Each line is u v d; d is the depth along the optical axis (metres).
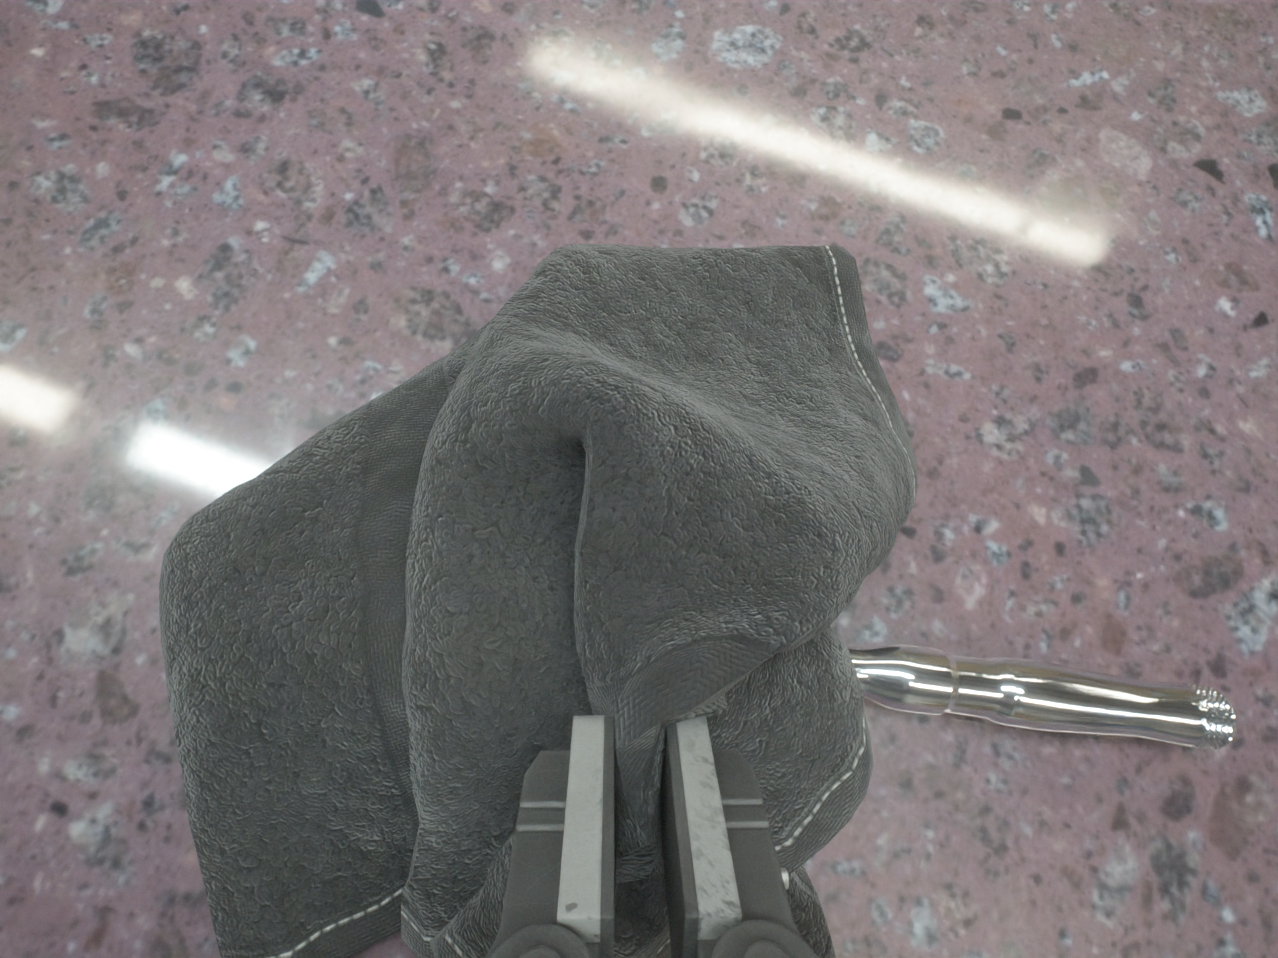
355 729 0.136
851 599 0.129
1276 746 0.173
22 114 0.201
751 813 0.100
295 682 0.135
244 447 0.177
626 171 0.210
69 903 0.146
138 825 0.151
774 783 0.132
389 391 0.168
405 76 0.214
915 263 0.207
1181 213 0.220
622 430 0.116
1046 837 0.163
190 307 0.187
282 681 0.135
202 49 0.212
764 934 0.078
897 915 0.156
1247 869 0.164
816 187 0.213
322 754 0.137
